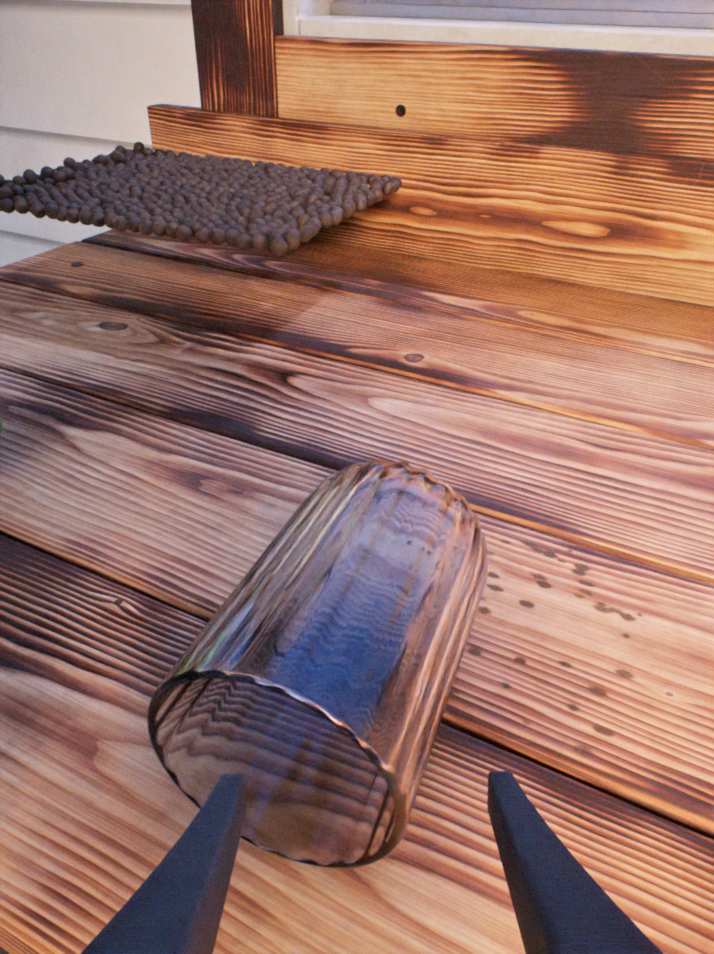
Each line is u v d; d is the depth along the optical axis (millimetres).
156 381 411
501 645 251
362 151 582
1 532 303
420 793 205
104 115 712
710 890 184
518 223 552
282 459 346
